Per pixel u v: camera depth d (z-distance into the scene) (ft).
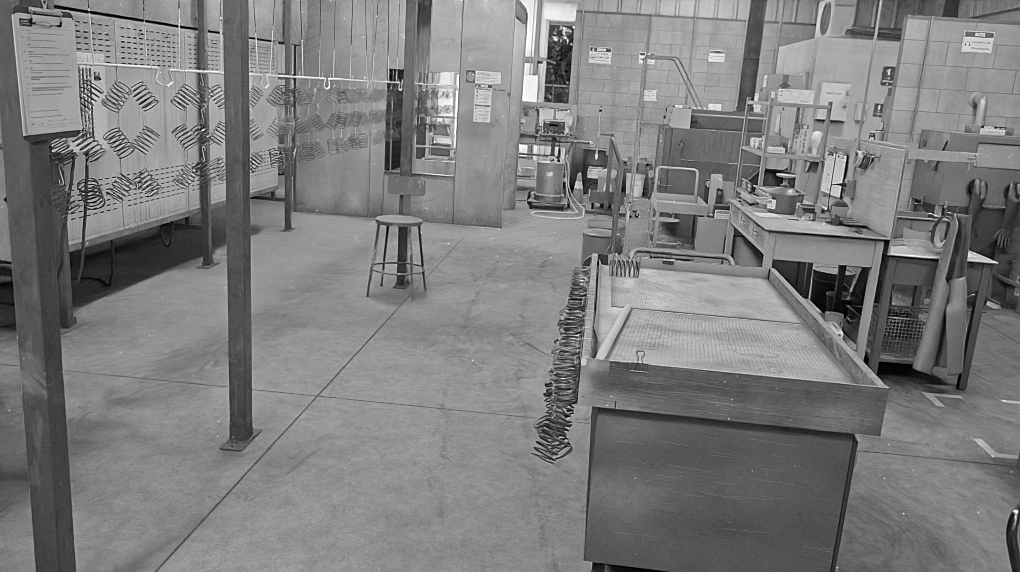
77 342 15.618
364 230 29.042
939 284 15.396
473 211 31.258
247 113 10.903
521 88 35.180
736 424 7.864
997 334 20.630
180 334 16.479
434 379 14.913
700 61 43.183
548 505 10.658
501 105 30.252
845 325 18.476
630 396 7.832
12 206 6.865
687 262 12.776
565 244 28.908
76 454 11.192
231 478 10.816
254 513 9.998
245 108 10.827
